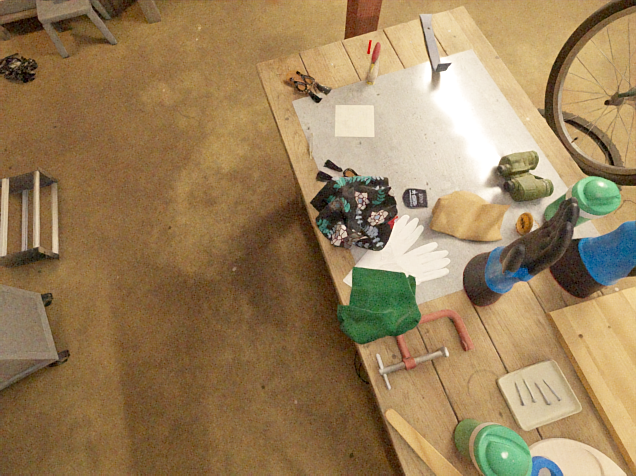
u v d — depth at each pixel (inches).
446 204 30.57
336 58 40.14
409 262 30.65
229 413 56.16
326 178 34.25
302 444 54.27
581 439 25.85
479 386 27.30
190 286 63.96
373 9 43.58
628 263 24.40
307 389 57.05
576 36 51.30
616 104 48.18
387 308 29.33
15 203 71.44
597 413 26.42
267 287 63.41
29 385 58.76
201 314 62.04
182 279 64.49
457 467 25.44
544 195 31.68
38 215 64.69
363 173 34.49
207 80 81.77
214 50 85.14
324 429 54.90
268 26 87.49
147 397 57.44
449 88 37.95
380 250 30.71
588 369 26.87
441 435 26.19
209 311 62.18
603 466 24.80
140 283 64.48
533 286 29.97
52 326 62.17
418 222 32.40
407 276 30.17
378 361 27.68
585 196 27.38
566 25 84.09
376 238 31.75
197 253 66.25
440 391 27.26
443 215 30.73
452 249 31.35
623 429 25.40
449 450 25.83
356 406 55.92
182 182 72.01
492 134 35.63
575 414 26.44
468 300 29.71
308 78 38.92
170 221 68.87
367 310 28.81
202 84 81.37
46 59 85.66
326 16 88.09
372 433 54.50
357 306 29.49
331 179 31.88
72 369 59.43
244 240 66.90
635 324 27.95
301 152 35.68
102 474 53.78
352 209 31.65
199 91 80.64
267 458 53.75
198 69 83.08
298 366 58.36
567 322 28.15
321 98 37.93
